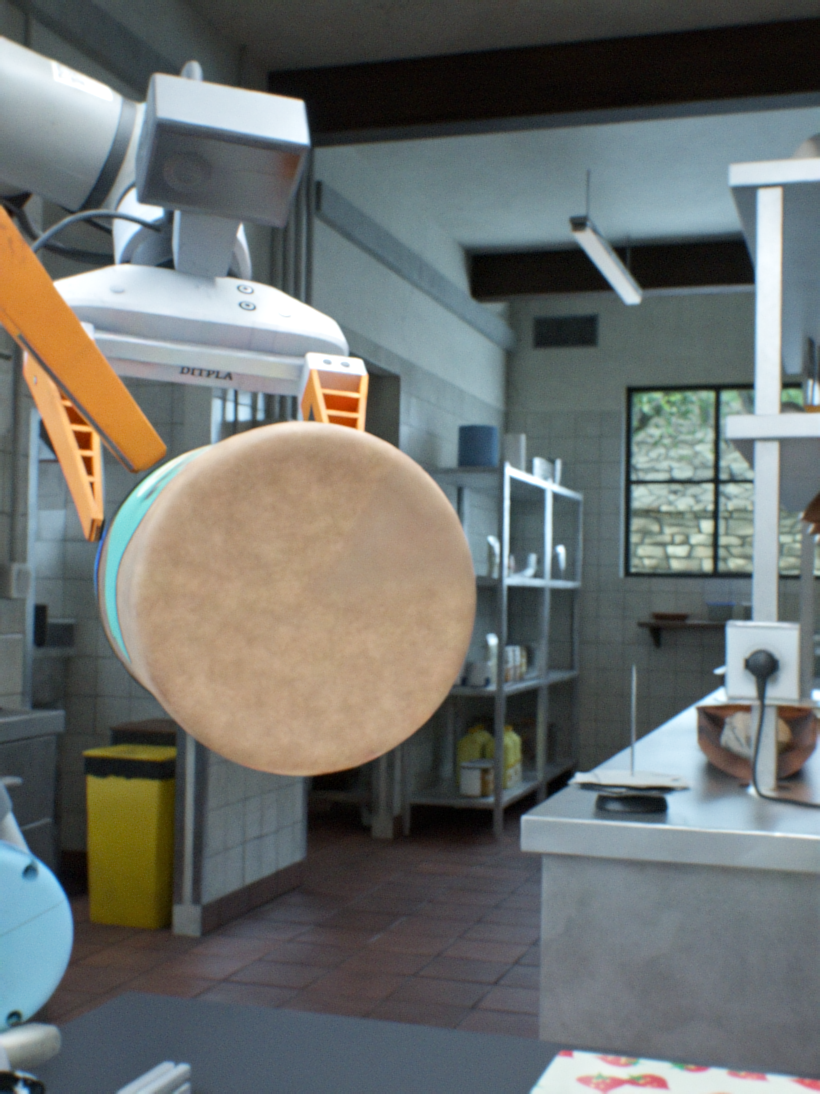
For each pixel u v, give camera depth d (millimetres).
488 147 5966
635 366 8452
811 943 1473
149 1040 1086
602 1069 1030
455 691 6662
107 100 707
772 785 1785
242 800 5000
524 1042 1098
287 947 4564
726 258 7434
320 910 5100
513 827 6995
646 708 8365
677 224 7142
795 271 2272
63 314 413
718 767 2021
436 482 7246
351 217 5830
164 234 654
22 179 705
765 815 1581
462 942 4671
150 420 5606
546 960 1555
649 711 8359
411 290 6815
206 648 386
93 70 3987
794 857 1462
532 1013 3895
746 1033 1489
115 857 4812
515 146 5946
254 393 5063
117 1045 1073
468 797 6683
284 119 604
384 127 5001
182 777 4719
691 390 8471
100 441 545
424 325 7024
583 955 1543
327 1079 1006
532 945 4660
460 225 7240
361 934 4755
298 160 603
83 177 704
